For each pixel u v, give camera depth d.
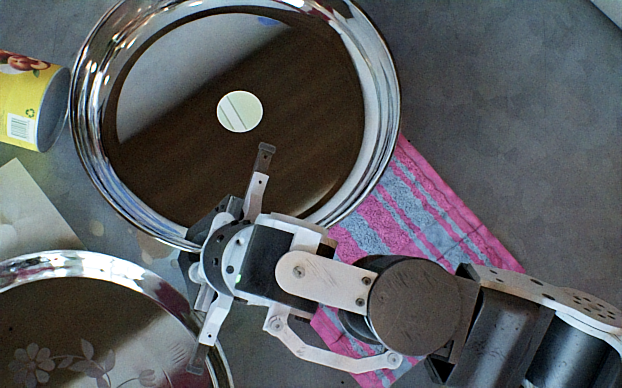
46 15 1.013
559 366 0.758
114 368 0.898
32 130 0.907
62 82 0.939
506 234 0.952
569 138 0.987
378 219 0.948
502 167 0.975
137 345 0.905
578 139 0.987
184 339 0.908
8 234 0.936
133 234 0.941
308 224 0.715
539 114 0.994
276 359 0.907
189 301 0.842
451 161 0.975
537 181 0.971
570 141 0.986
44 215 0.944
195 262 0.830
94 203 0.950
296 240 0.700
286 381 0.900
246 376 0.901
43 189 0.953
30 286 0.920
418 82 1.002
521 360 0.746
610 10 1.017
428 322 0.713
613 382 0.700
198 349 0.819
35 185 0.953
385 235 0.944
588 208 0.963
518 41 1.020
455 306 0.719
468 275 0.784
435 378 0.758
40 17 1.012
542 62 1.013
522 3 1.035
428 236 0.945
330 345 0.908
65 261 0.911
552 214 0.960
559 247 0.950
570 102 1.000
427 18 1.026
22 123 0.906
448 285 0.718
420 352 0.711
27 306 0.914
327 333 0.912
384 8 1.028
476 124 0.989
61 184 0.955
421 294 0.713
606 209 0.964
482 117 0.991
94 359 0.900
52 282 0.922
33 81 0.906
